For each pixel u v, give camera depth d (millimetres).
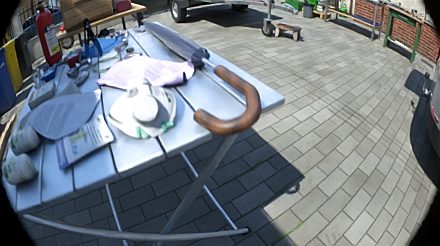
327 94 1588
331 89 1646
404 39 3096
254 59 2125
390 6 2192
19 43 2136
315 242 714
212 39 2678
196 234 559
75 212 829
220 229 820
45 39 555
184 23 3509
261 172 1058
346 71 1914
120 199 933
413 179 824
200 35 2851
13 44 1893
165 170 1092
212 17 3752
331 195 895
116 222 755
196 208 910
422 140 1051
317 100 1528
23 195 190
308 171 1033
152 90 309
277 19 3560
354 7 4270
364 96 1551
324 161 1072
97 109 364
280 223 820
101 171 248
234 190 983
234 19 3548
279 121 1363
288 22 3402
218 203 929
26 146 249
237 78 344
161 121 304
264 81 1769
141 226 822
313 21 3594
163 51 567
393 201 764
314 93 1604
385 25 3438
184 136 300
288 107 1475
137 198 946
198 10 4459
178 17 3415
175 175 1065
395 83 1737
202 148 1213
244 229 778
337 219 782
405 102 1454
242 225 831
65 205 850
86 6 838
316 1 3870
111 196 943
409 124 1215
